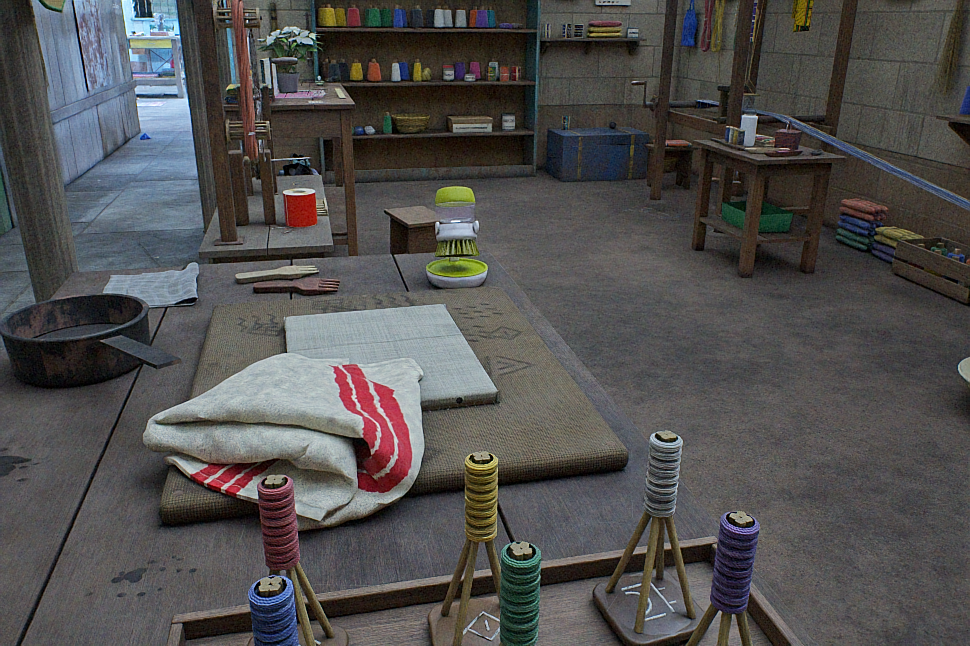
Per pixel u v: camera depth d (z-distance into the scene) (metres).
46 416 0.793
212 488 0.630
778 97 4.963
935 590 1.649
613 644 0.498
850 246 4.164
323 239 2.343
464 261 1.239
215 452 0.654
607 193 5.425
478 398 0.771
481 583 0.535
